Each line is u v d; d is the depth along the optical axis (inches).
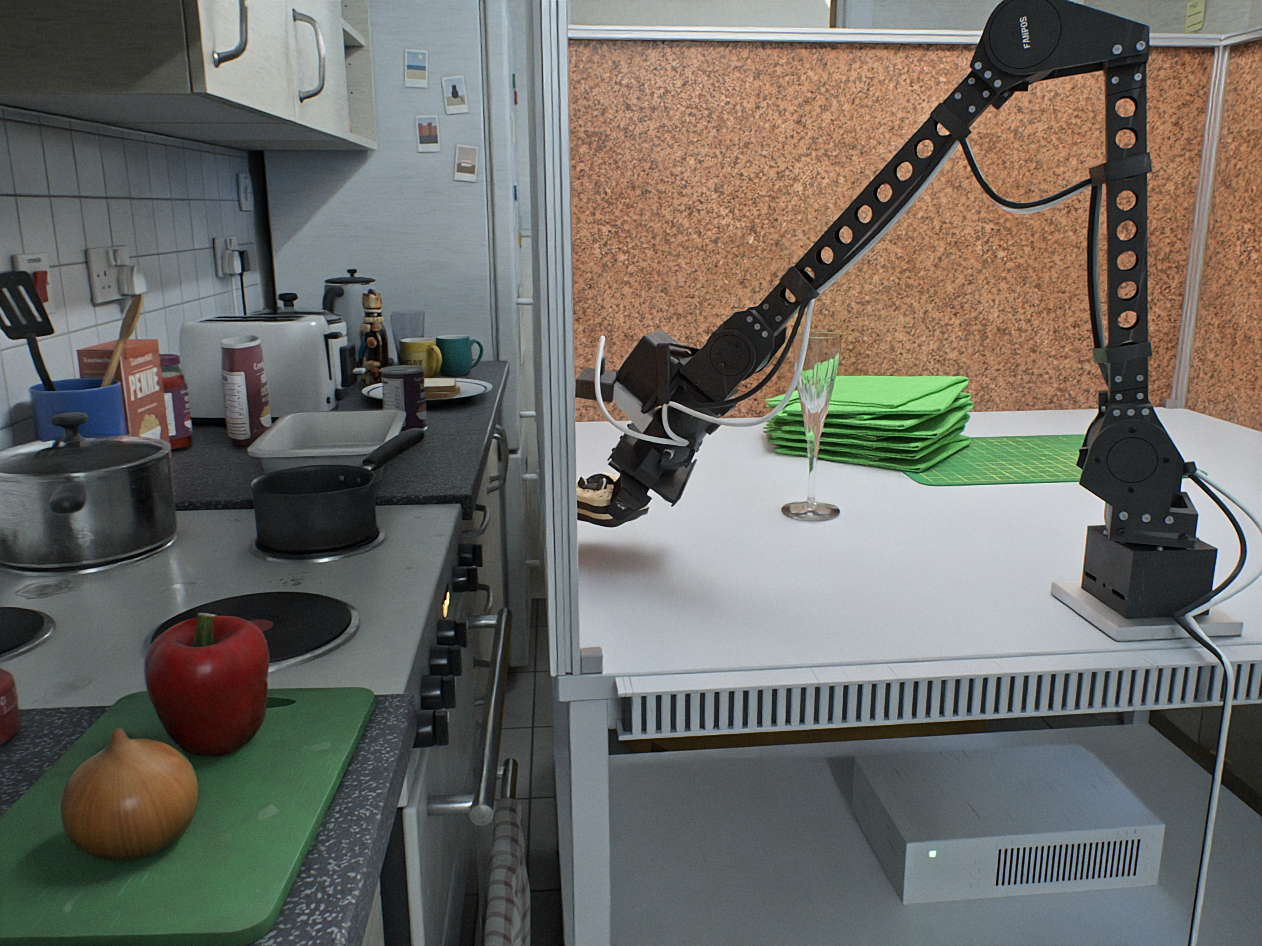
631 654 36.77
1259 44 71.58
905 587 43.14
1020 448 67.38
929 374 78.73
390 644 37.81
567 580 34.44
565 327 32.23
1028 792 68.33
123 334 57.49
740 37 70.63
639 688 34.43
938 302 77.44
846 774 78.71
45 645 37.83
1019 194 76.13
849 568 45.43
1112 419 37.75
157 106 56.37
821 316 76.73
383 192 101.07
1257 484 58.85
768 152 73.44
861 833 71.29
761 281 75.61
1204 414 78.59
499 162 101.29
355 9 95.62
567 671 35.23
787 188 74.19
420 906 35.59
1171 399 80.83
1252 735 81.89
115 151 68.87
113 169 68.49
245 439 67.02
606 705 35.94
